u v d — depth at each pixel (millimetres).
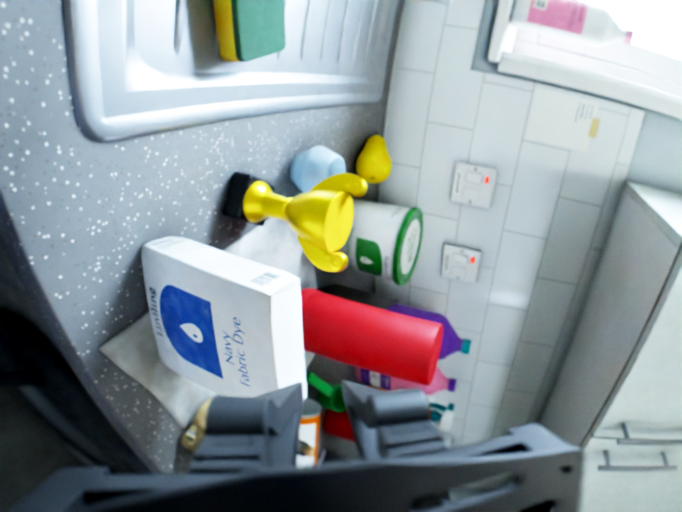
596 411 547
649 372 471
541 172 689
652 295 460
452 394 941
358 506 55
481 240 748
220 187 257
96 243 134
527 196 708
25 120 81
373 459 61
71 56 95
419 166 688
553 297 799
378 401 100
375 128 611
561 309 812
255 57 232
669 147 669
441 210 724
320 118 415
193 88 194
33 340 221
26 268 93
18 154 81
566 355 846
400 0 540
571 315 818
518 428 105
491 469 74
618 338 543
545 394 929
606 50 780
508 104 640
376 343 340
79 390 243
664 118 647
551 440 97
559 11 569
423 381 348
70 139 107
